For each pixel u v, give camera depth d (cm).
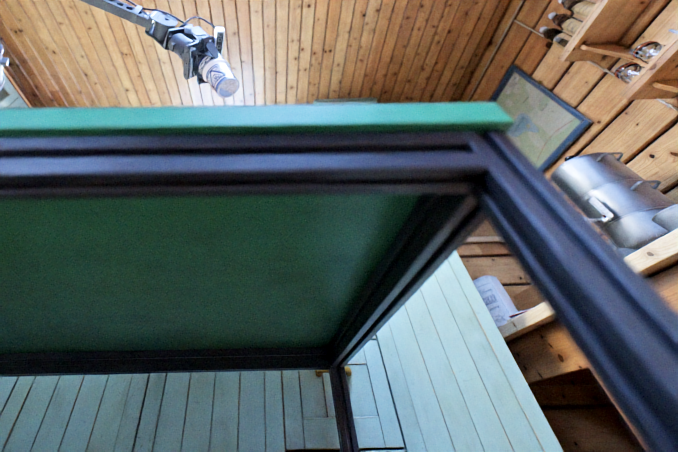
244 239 39.0
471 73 209.2
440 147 25.1
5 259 41.7
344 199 33.1
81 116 26.4
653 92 104.9
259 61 199.9
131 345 76.0
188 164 23.0
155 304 55.4
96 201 32.6
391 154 23.8
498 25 185.6
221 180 23.2
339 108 27.2
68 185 24.1
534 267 19.1
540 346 103.9
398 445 77.5
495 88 190.0
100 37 186.4
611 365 15.1
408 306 102.6
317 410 83.3
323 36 188.6
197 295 52.6
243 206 33.7
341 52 196.3
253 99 221.3
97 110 27.0
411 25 184.6
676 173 107.2
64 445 79.4
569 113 143.3
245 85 212.8
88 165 23.0
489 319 98.6
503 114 26.4
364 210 34.7
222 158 23.5
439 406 83.4
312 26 184.1
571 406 117.5
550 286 18.1
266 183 24.2
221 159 23.4
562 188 115.1
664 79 101.2
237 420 82.2
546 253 18.3
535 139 161.9
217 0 172.4
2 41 187.1
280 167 22.7
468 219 28.4
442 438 78.5
